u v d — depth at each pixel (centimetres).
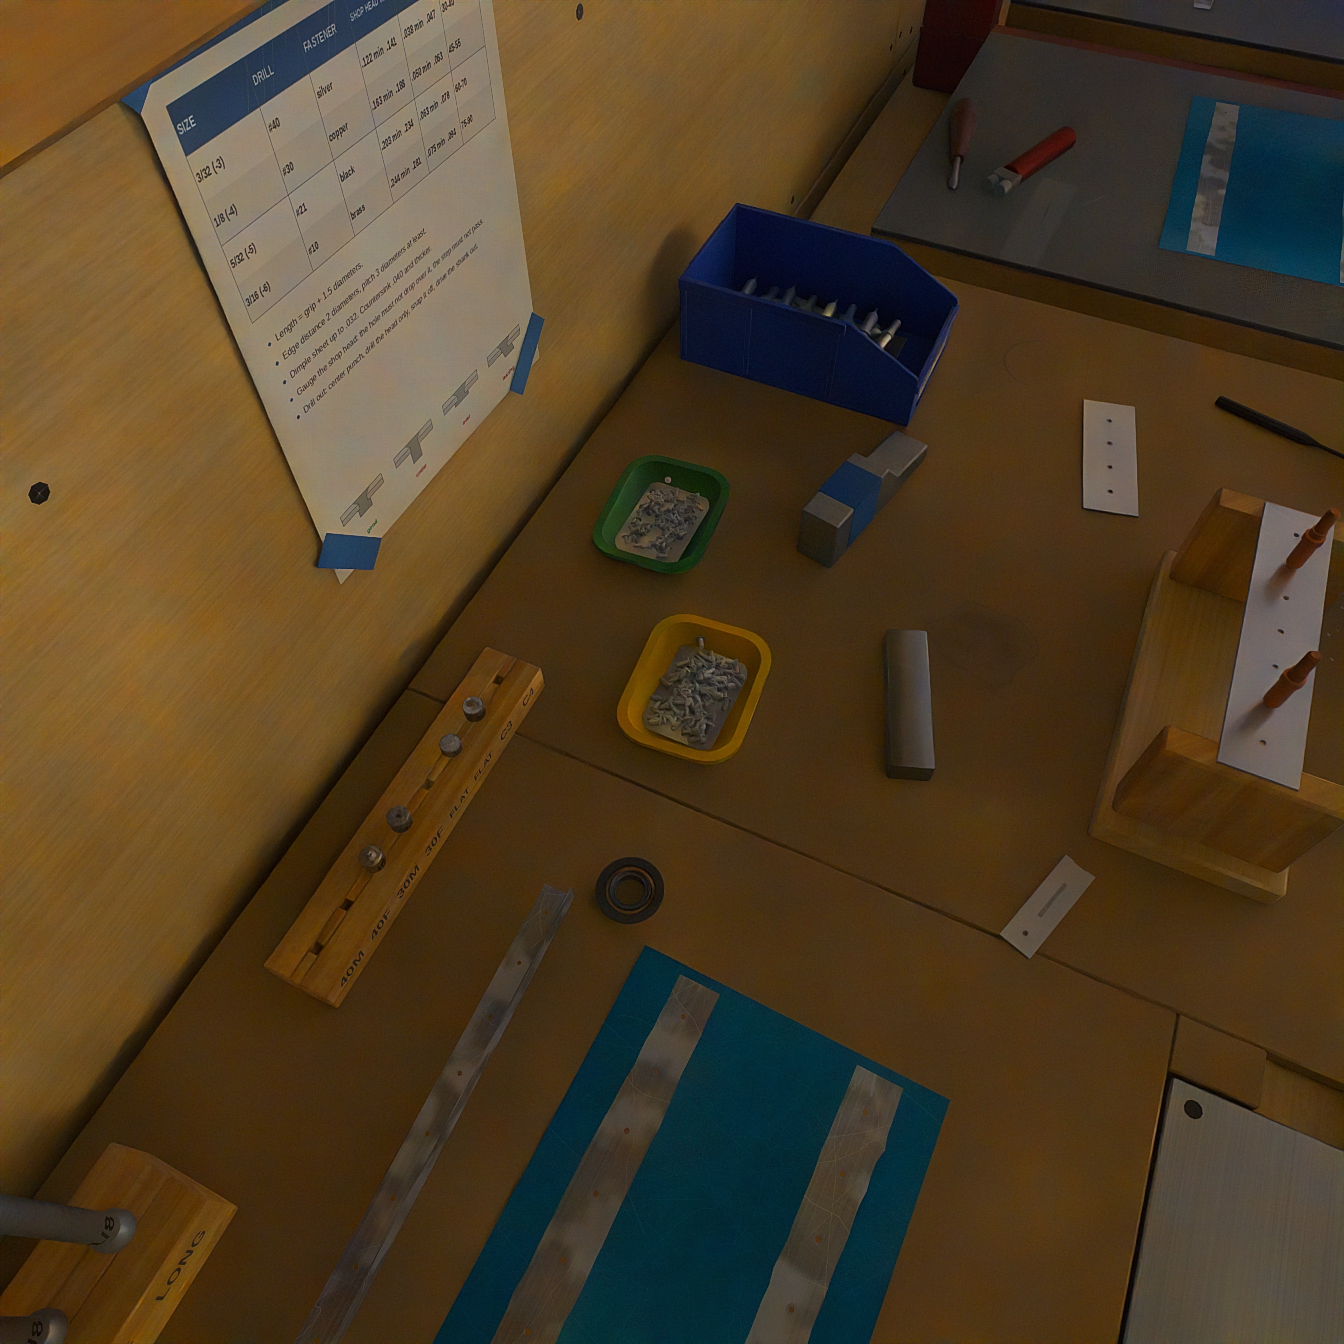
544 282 62.1
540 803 57.2
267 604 48.4
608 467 72.2
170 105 33.9
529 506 71.4
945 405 75.5
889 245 74.5
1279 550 55.6
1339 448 72.5
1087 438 73.1
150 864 47.3
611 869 54.1
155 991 51.2
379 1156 47.0
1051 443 73.1
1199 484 70.6
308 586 50.9
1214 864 52.8
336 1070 49.2
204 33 12.2
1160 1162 46.5
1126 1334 42.8
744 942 52.5
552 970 51.8
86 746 41.0
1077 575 66.1
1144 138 98.8
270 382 43.0
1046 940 52.4
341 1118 47.9
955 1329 42.9
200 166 35.9
